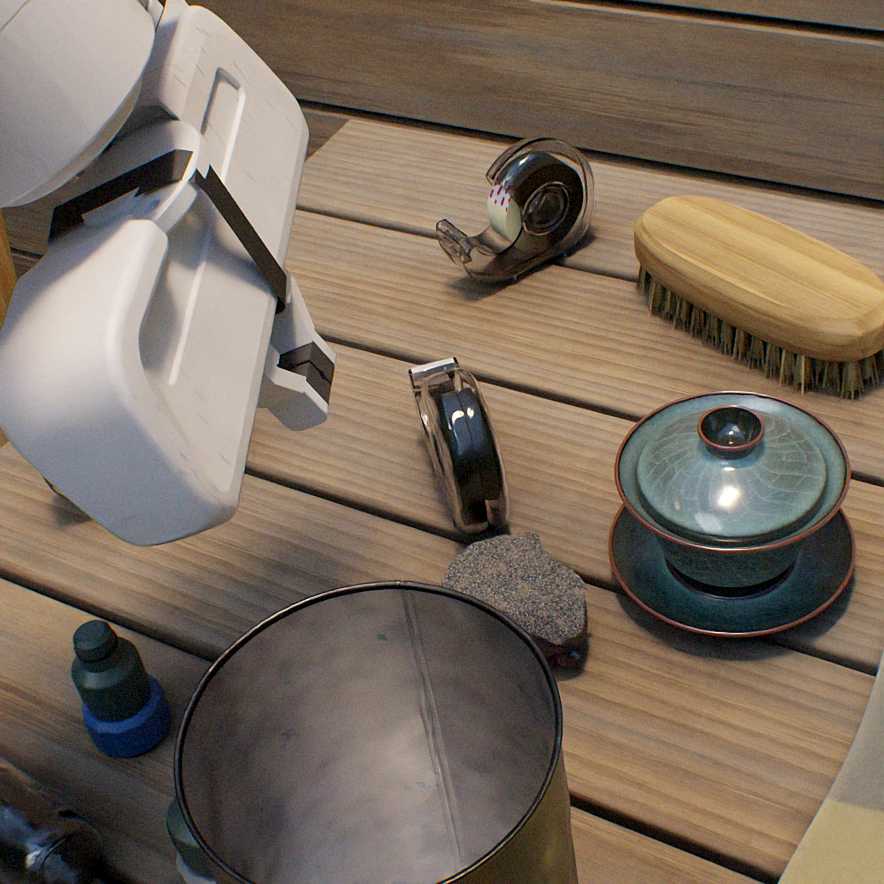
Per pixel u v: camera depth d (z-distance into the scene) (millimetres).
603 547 678
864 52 945
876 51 941
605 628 642
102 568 711
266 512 726
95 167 484
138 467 414
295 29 1182
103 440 409
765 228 766
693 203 792
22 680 663
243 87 518
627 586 636
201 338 448
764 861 547
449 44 1113
